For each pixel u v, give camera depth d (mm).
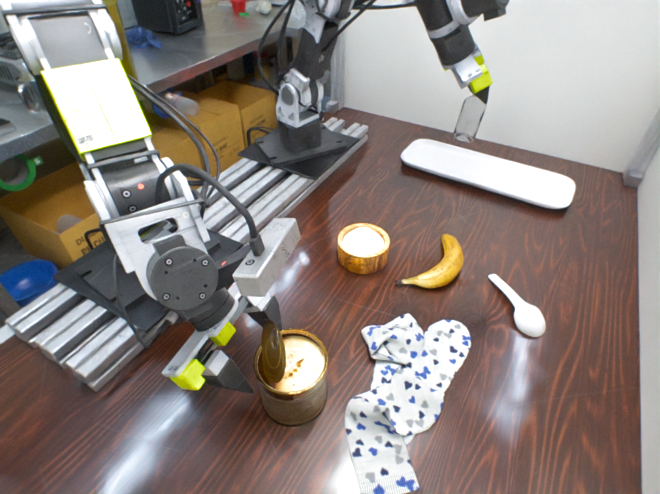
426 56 1008
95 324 564
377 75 1101
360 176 919
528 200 827
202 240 397
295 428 490
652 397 495
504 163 946
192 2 1980
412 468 456
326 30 706
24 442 474
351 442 476
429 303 640
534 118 969
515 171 928
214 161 1967
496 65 943
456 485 445
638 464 464
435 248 738
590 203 850
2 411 502
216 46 1817
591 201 855
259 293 342
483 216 812
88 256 645
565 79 891
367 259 663
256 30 2026
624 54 817
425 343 579
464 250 735
